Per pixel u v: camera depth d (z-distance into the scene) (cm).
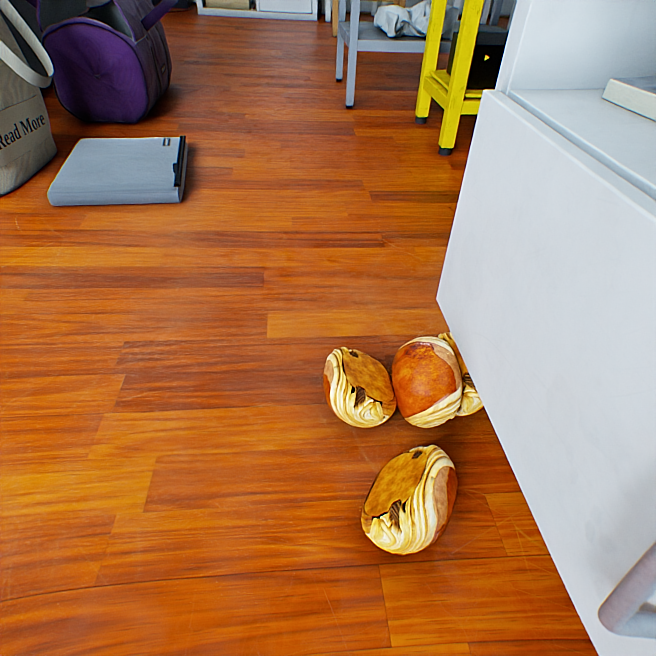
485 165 47.4
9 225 92.1
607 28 44.5
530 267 39.0
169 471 52.2
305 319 74.0
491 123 46.0
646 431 27.1
